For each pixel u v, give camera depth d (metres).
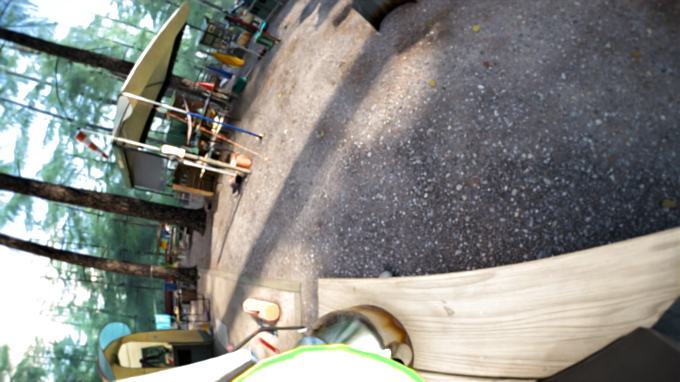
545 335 0.156
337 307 0.427
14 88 5.952
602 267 0.123
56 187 2.386
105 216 7.631
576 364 0.114
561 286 0.159
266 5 4.599
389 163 1.301
